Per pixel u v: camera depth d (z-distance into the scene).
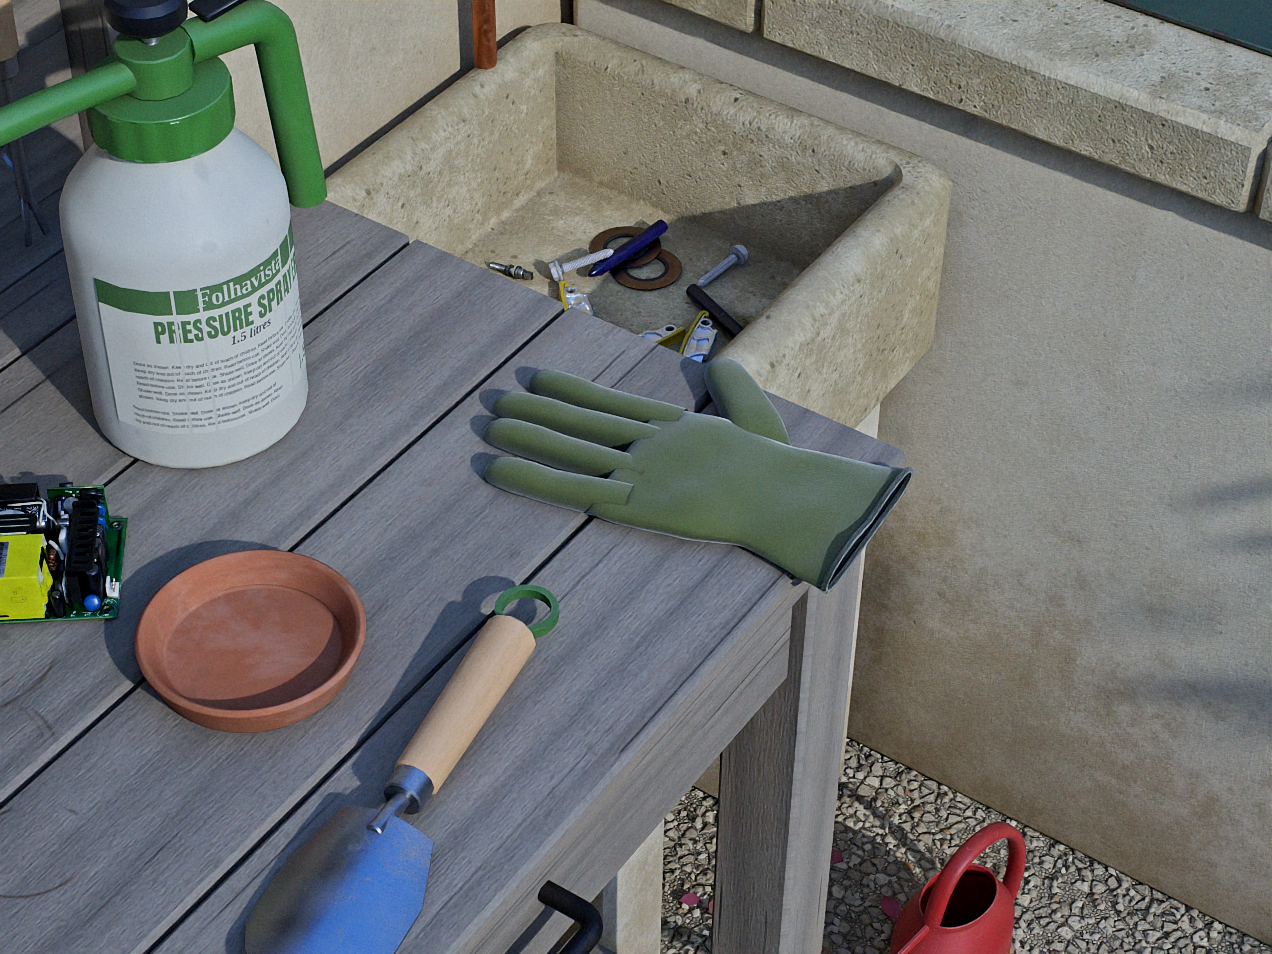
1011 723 2.265
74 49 1.542
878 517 1.365
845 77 1.957
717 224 2.017
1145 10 1.852
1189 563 2.026
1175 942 2.244
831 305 1.767
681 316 1.948
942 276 2.004
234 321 1.328
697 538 1.341
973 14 1.853
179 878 1.175
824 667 1.495
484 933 1.167
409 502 1.372
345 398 1.438
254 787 1.217
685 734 1.370
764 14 1.929
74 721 1.248
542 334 1.484
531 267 1.993
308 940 1.127
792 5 1.907
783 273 1.991
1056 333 1.968
